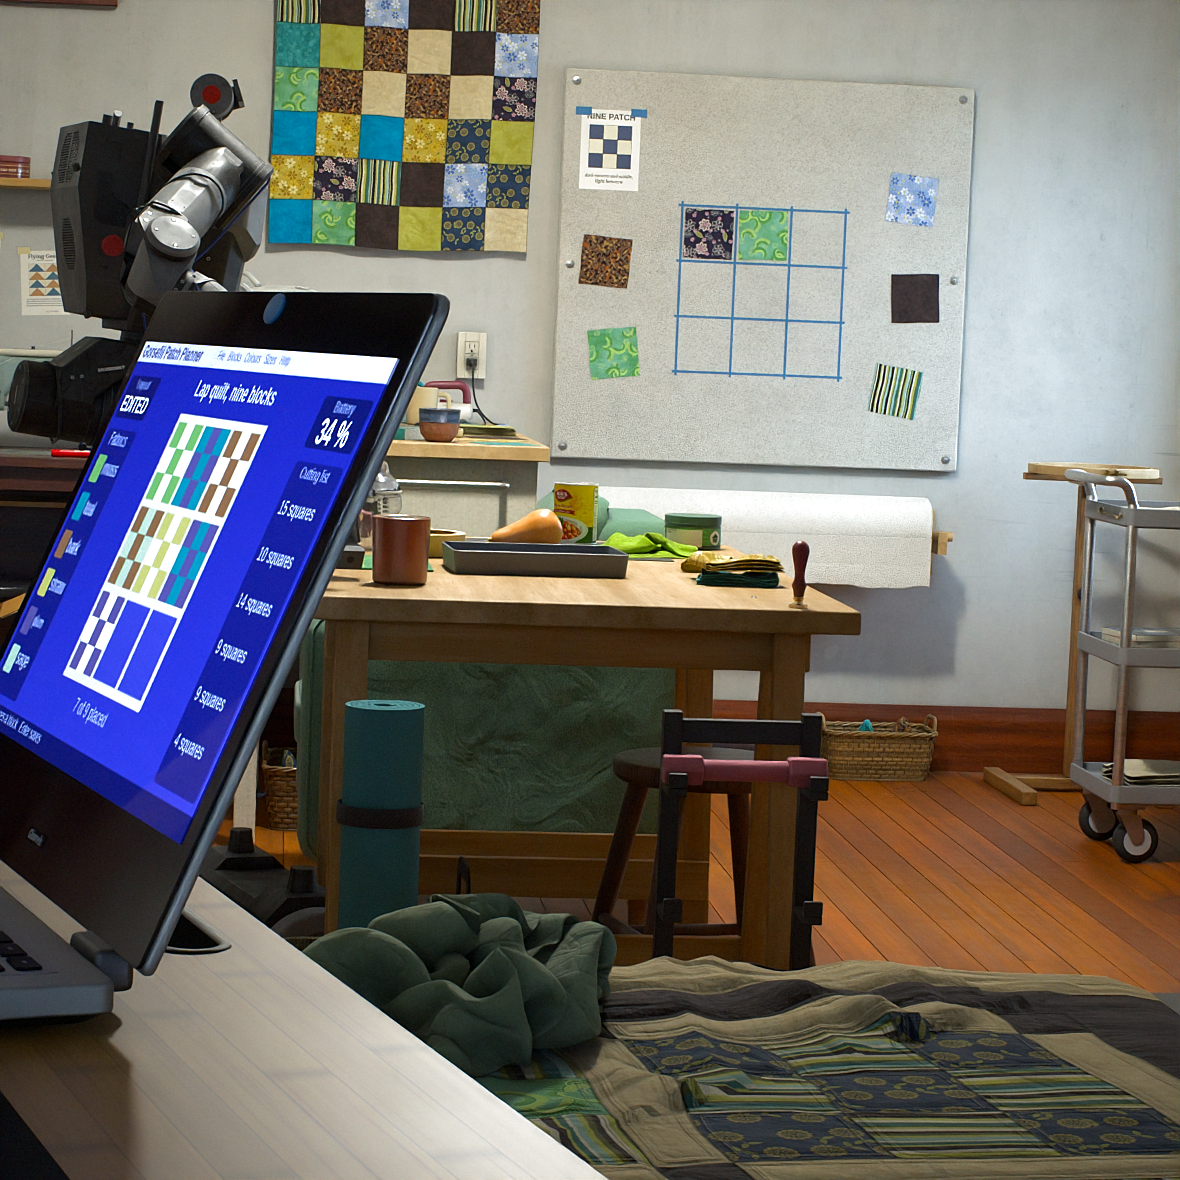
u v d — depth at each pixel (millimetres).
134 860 972
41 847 1066
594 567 4324
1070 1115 1869
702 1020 2078
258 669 946
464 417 7255
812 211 7498
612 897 4635
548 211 7463
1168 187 7619
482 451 6049
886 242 7525
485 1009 1912
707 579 4320
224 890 4755
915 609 7652
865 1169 1729
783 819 4046
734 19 7466
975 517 7646
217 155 4343
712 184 7467
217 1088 864
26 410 4494
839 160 7494
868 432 7565
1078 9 7553
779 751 4052
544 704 5242
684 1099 1859
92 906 990
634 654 4070
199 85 4554
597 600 3962
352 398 975
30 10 7288
